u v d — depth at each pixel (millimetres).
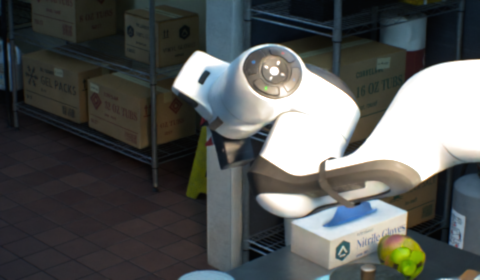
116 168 5258
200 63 1407
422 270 2268
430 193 4264
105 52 5194
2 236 4476
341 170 1206
